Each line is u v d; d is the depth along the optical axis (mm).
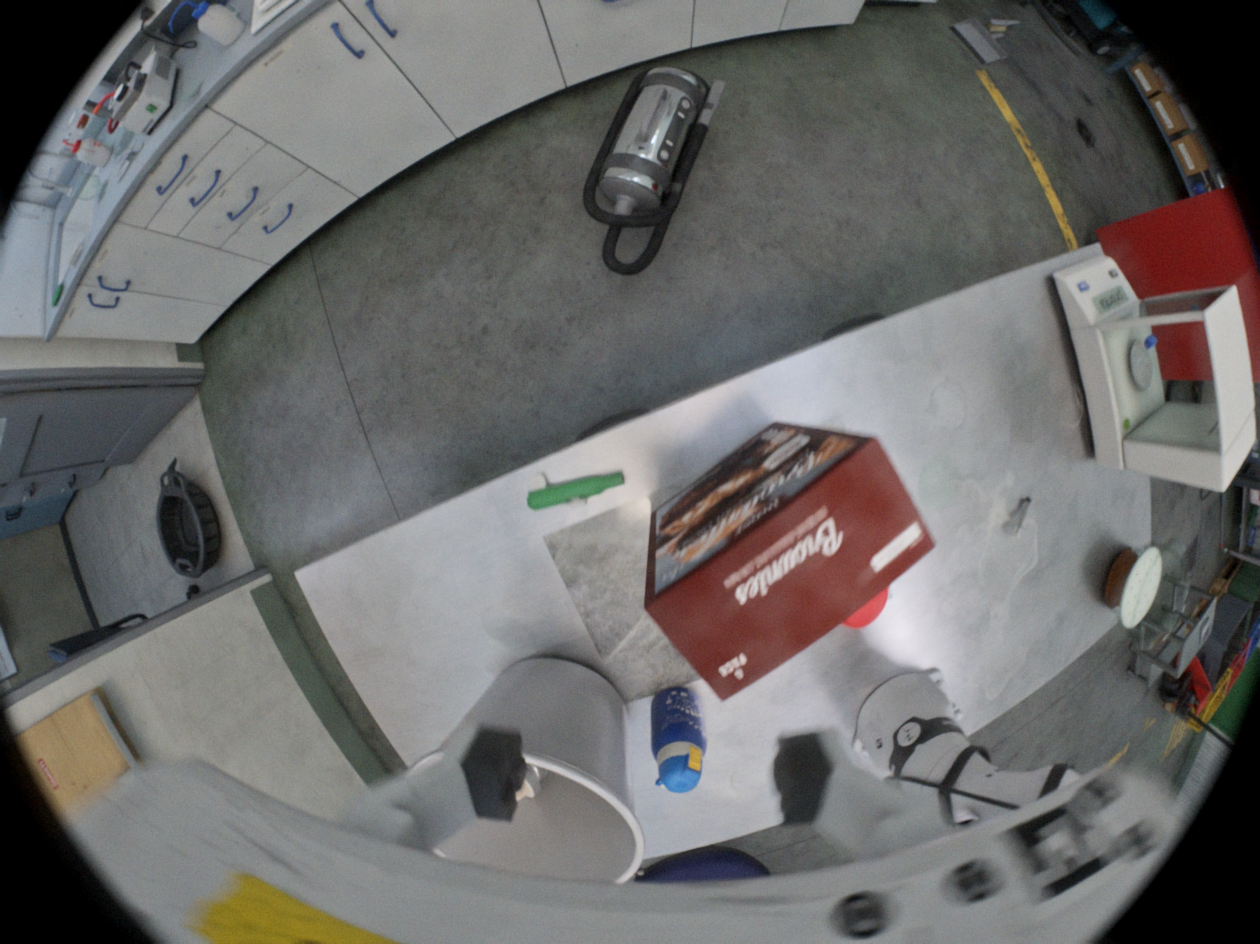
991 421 538
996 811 295
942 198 1237
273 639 1472
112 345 982
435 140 1187
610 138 1146
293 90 678
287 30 485
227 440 1542
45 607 1385
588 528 594
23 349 535
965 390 536
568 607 612
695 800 647
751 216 1310
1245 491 1007
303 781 1250
